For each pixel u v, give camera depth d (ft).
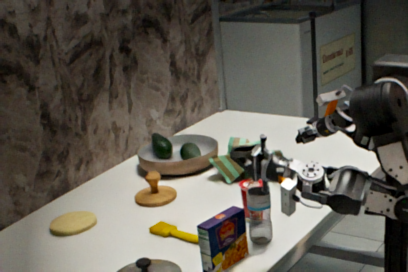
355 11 16.041
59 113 6.550
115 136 7.405
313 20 7.881
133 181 7.082
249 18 14.027
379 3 16.183
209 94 8.892
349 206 4.719
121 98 7.352
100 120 7.125
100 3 6.687
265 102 14.876
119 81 7.257
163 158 7.448
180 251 5.667
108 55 6.998
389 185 4.770
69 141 6.770
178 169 6.995
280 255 5.549
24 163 6.272
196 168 7.083
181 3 7.910
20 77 5.973
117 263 5.523
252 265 5.420
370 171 7.076
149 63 7.647
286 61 14.155
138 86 7.567
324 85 15.331
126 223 6.185
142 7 7.297
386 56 4.902
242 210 5.344
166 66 7.944
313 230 5.996
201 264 5.461
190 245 5.755
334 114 6.014
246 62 14.588
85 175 7.100
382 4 16.163
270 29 13.944
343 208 4.751
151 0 7.404
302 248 5.940
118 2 6.927
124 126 7.505
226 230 5.249
